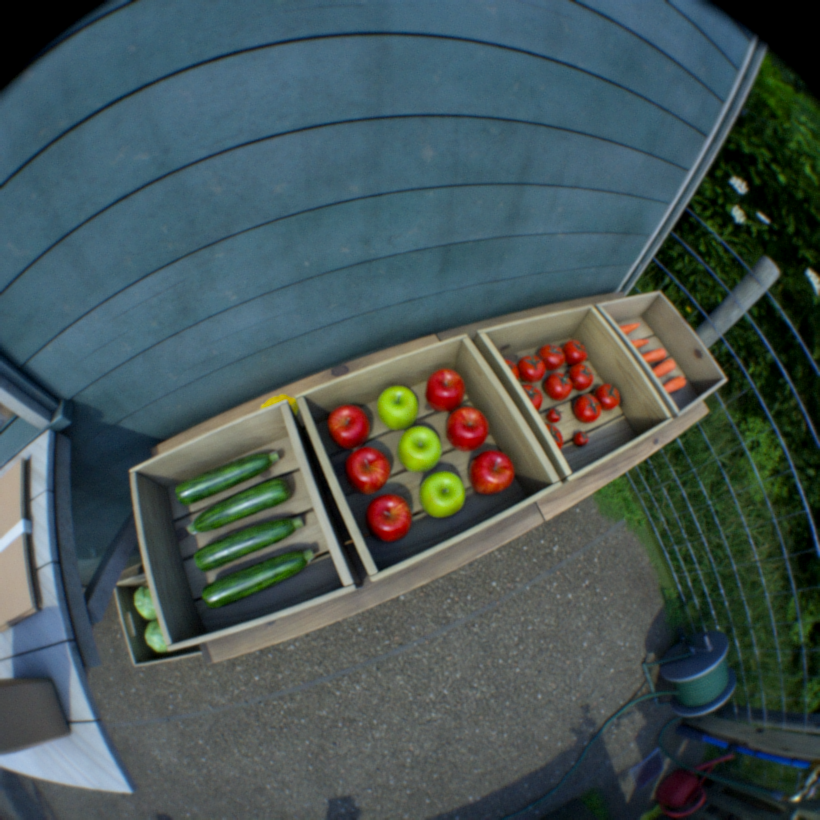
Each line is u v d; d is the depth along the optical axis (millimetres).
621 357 609
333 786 931
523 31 150
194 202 267
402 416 570
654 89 212
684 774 819
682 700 886
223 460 575
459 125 298
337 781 942
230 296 423
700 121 255
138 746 863
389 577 544
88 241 218
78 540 751
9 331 212
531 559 1305
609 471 629
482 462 541
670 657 1031
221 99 166
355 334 642
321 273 467
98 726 214
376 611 1212
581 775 951
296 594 516
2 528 264
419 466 553
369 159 316
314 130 252
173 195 243
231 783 879
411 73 209
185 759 889
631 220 566
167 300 367
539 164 386
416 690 1110
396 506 513
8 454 324
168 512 529
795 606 1085
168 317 391
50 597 263
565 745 1017
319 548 545
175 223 276
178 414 586
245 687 1060
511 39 165
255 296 447
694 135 300
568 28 134
